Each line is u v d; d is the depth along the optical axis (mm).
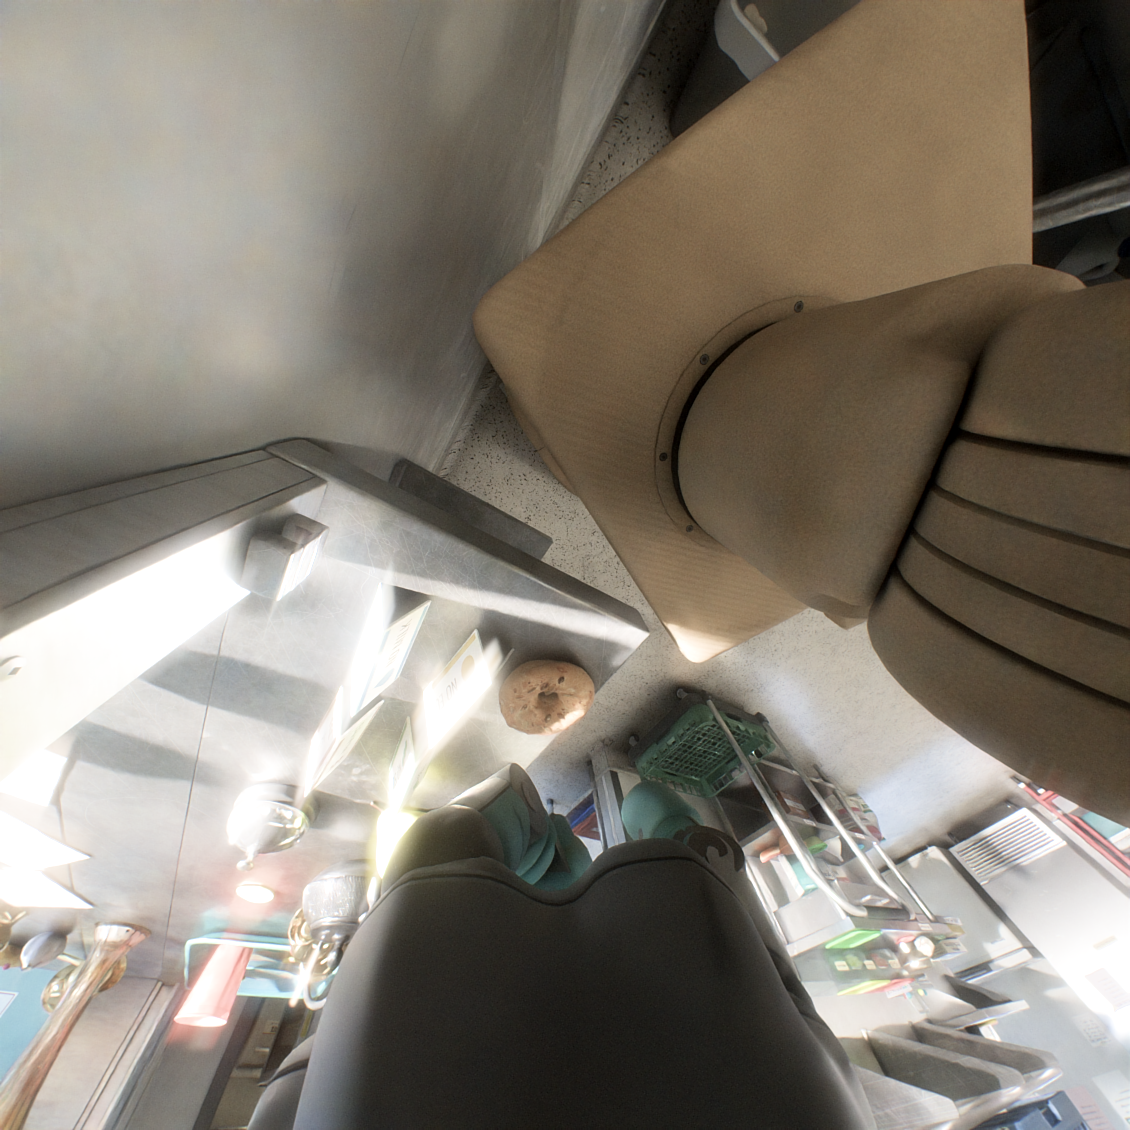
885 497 113
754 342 178
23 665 81
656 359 205
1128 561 61
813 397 121
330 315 203
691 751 1753
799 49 149
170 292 113
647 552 269
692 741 1635
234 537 147
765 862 1743
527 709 302
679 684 1677
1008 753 83
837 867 1815
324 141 137
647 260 182
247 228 127
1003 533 79
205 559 135
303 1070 53
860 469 118
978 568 85
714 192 170
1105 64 505
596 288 186
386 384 339
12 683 81
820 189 173
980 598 85
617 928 51
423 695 312
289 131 122
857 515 122
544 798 2059
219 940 511
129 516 118
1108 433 61
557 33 278
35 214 74
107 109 76
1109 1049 2155
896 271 193
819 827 1576
